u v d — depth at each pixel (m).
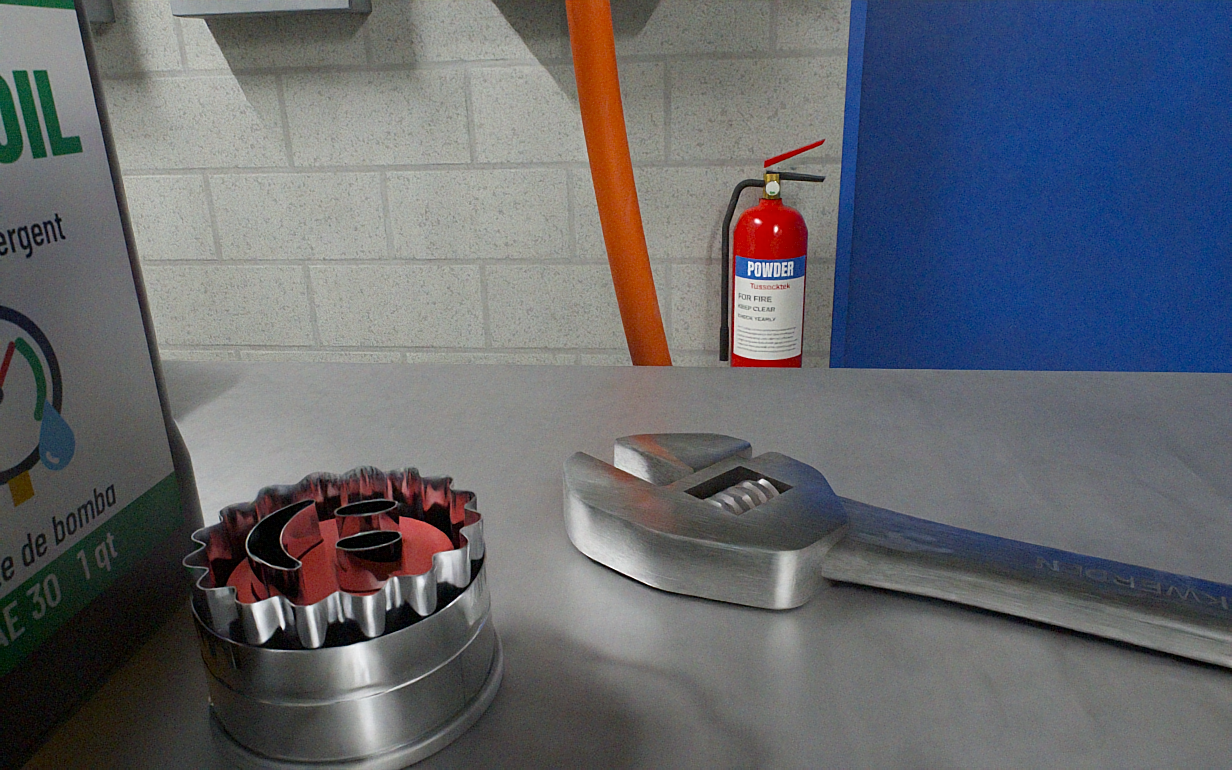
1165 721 0.145
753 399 0.289
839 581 0.187
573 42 0.297
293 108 1.871
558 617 0.178
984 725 0.145
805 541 0.175
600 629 0.173
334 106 1.859
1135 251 1.901
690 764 0.139
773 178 1.685
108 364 0.155
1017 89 1.823
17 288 0.135
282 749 0.137
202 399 0.305
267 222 1.966
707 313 1.909
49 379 0.142
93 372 0.152
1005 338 2.000
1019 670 0.158
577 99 1.792
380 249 1.954
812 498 0.192
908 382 0.300
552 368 0.325
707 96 1.758
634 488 0.197
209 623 0.136
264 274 2.009
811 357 1.914
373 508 0.159
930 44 1.815
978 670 0.159
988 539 0.181
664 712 0.151
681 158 1.806
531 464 0.247
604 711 0.151
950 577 0.171
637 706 0.152
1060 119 1.832
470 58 1.791
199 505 0.187
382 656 0.134
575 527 0.197
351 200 1.924
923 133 1.874
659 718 0.149
